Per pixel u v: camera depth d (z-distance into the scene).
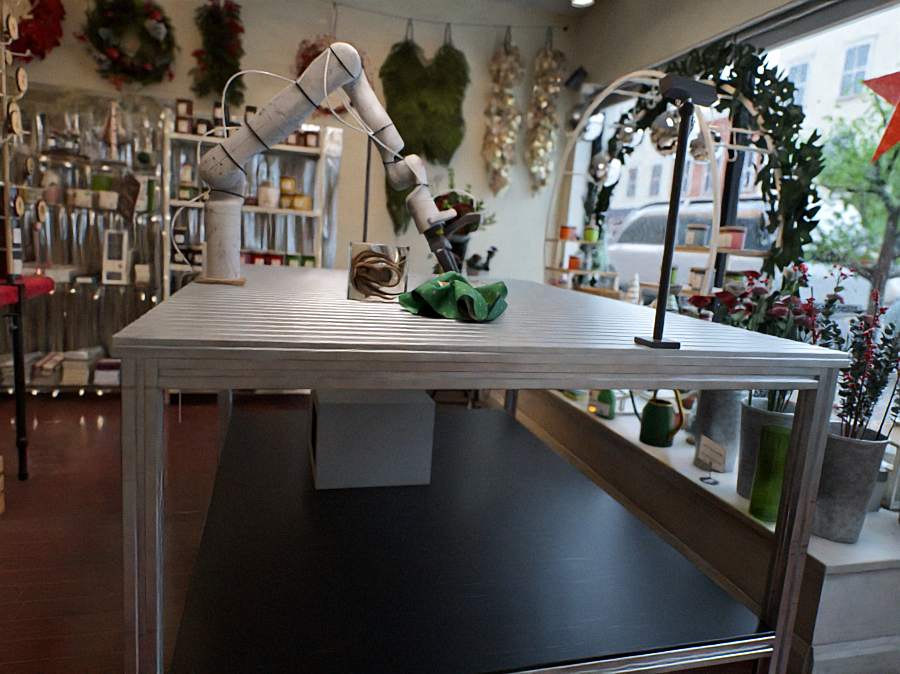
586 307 1.731
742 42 2.591
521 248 4.059
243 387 0.903
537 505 1.820
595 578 1.443
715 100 1.071
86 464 2.443
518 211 4.010
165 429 2.908
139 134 3.354
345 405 1.797
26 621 1.497
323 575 1.371
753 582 1.634
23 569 1.709
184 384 0.879
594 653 1.177
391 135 1.611
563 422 2.757
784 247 2.029
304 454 2.086
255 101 3.487
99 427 2.868
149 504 0.894
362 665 1.097
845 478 1.480
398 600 1.299
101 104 3.284
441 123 3.687
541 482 1.997
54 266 3.052
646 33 3.172
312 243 3.703
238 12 3.300
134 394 0.864
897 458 1.719
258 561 1.408
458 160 3.849
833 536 1.515
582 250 3.425
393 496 1.807
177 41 3.335
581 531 1.675
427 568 1.432
